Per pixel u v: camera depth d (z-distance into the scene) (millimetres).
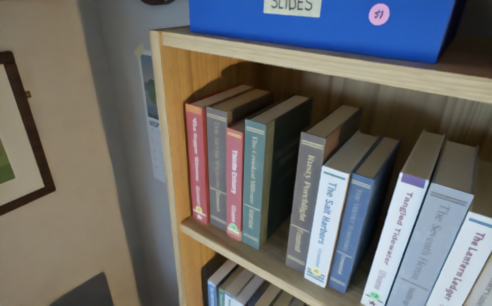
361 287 499
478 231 336
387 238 408
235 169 515
